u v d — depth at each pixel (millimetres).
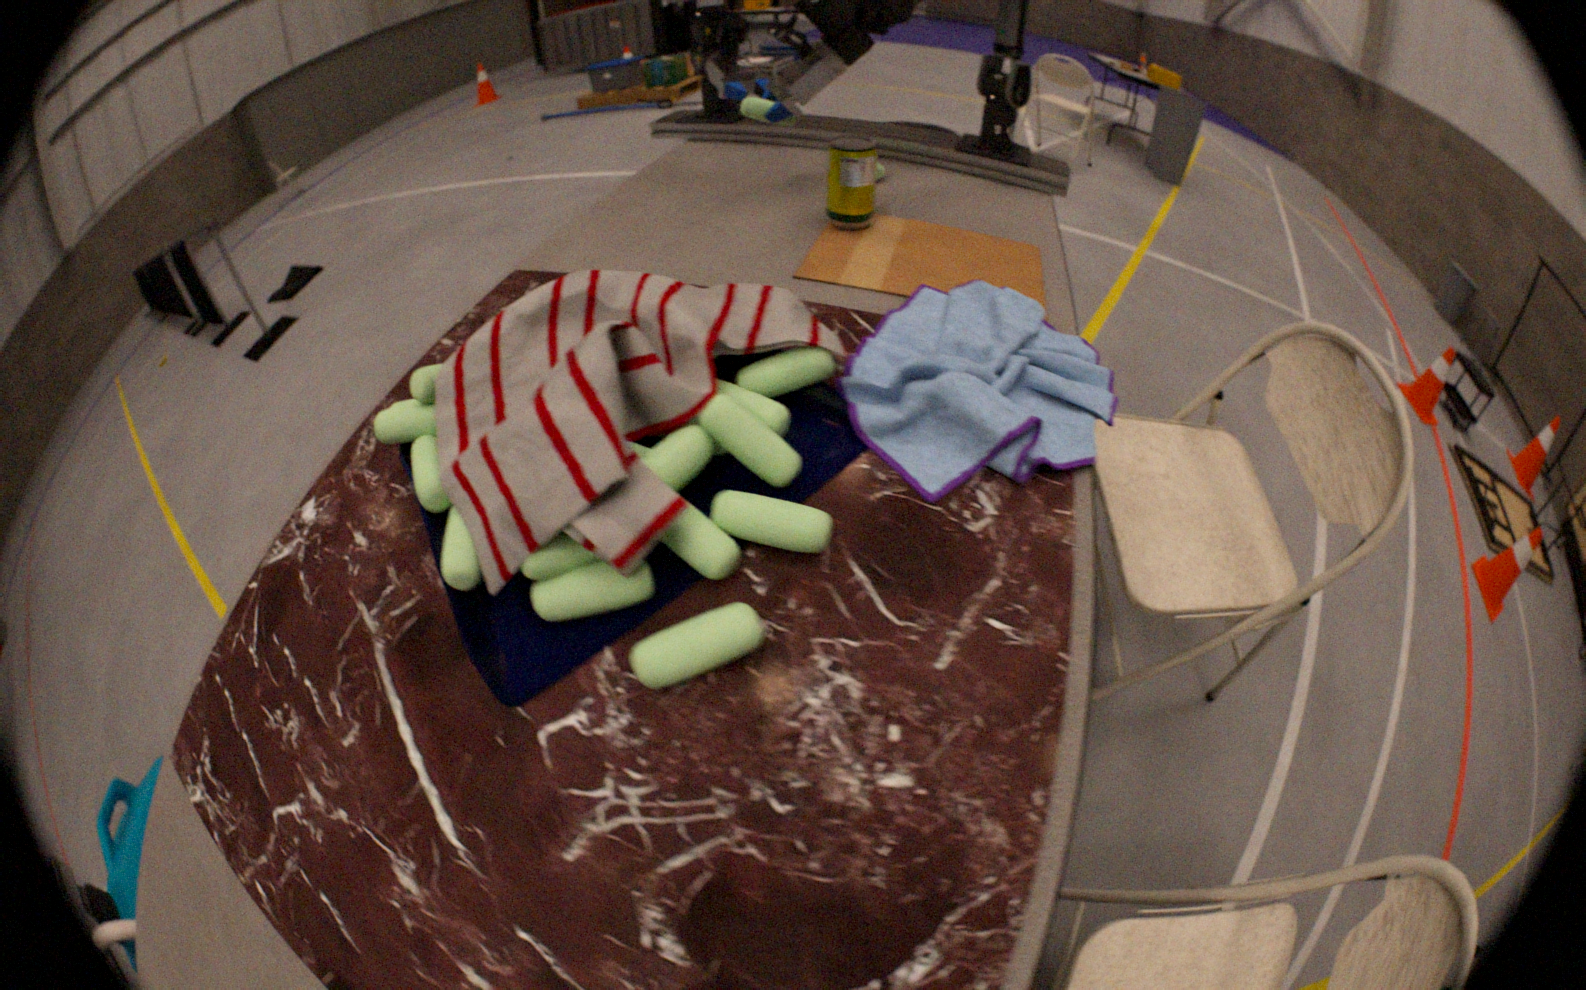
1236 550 676
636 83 4472
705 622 305
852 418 428
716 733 292
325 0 5500
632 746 285
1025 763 270
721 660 303
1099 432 850
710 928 215
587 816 255
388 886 201
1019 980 184
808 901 226
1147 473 785
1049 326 537
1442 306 2558
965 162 850
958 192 791
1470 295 2078
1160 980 304
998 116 774
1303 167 5835
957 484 404
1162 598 636
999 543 371
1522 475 1100
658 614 342
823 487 407
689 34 6843
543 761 275
